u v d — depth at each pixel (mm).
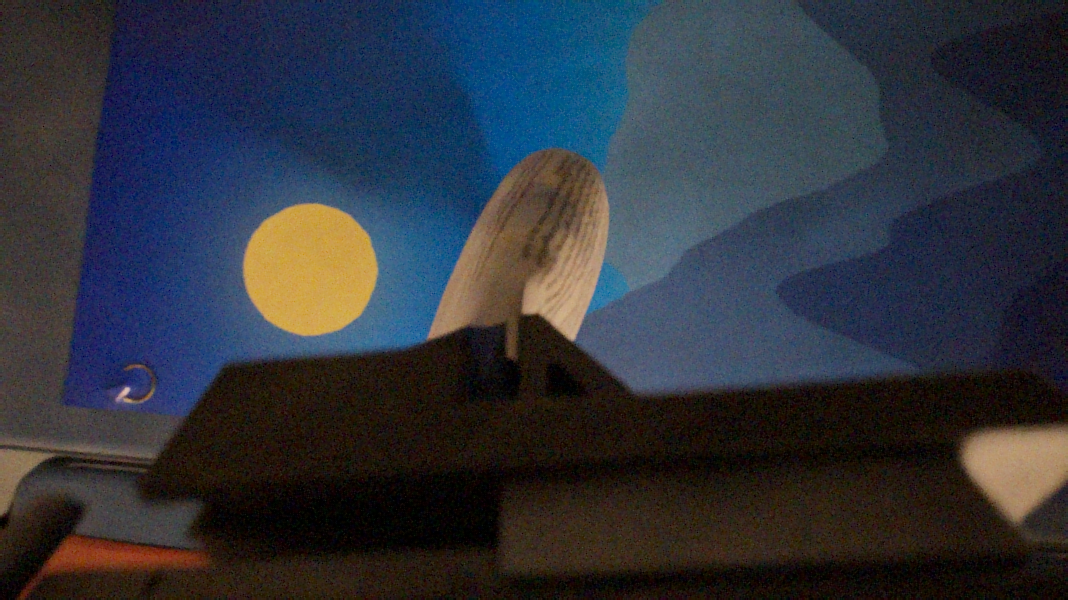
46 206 361
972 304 379
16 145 362
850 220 379
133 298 359
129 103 366
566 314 164
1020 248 383
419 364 51
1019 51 390
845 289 377
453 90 374
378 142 370
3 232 359
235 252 363
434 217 369
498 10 378
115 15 369
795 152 381
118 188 362
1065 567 376
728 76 381
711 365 370
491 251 133
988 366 378
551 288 126
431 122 372
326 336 362
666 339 370
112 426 355
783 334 374
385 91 372
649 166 376
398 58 374
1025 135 387
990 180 385
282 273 363
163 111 366
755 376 371
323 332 362
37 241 360
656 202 375
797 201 378
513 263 114
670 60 381
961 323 378
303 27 373
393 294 365
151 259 361
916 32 388
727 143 379
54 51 367
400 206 369
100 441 355
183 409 357
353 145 369
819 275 377
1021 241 383
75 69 366
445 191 370
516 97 375
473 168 371
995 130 387
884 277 378
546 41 378
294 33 372
